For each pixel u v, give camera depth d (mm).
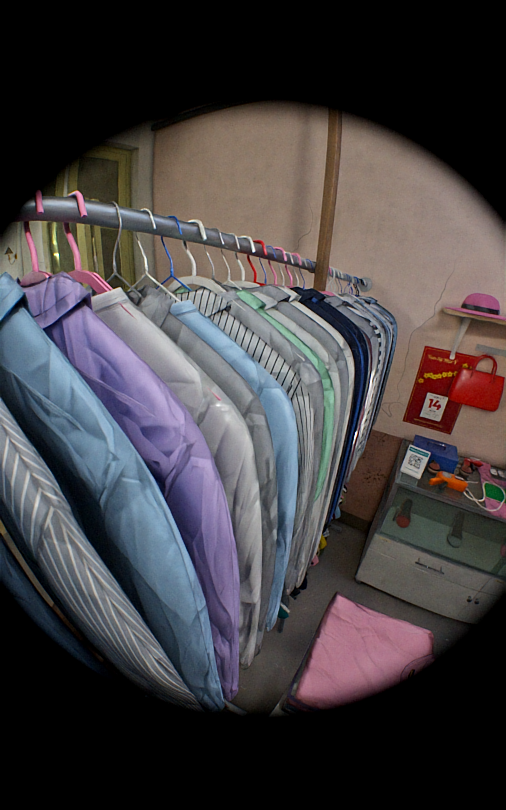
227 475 240
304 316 499
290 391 344
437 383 1524
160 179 1985
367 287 1541
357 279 1285
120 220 279
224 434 228
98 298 257
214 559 217
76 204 238
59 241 1528
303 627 1503
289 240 1676
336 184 707
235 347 316
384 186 1296
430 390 1558
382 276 1481
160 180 1988
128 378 194
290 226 1639
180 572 173
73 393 156
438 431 1613
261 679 1234
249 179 1648
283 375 344
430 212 1235
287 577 574
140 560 170
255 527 265
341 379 497
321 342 493
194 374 231
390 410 1731
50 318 220
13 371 183
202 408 230
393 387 1671
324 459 461
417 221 1285
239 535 270
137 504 154
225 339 320
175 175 1905
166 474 195
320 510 591
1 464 124
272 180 1580
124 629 142
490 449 1477
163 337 238
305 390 342
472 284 1260
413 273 1393
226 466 236
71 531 124
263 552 346
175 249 2162
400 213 1312
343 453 685
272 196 1620
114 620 137
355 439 844
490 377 1304
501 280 1175
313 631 1482
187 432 184
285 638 1443
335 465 632
